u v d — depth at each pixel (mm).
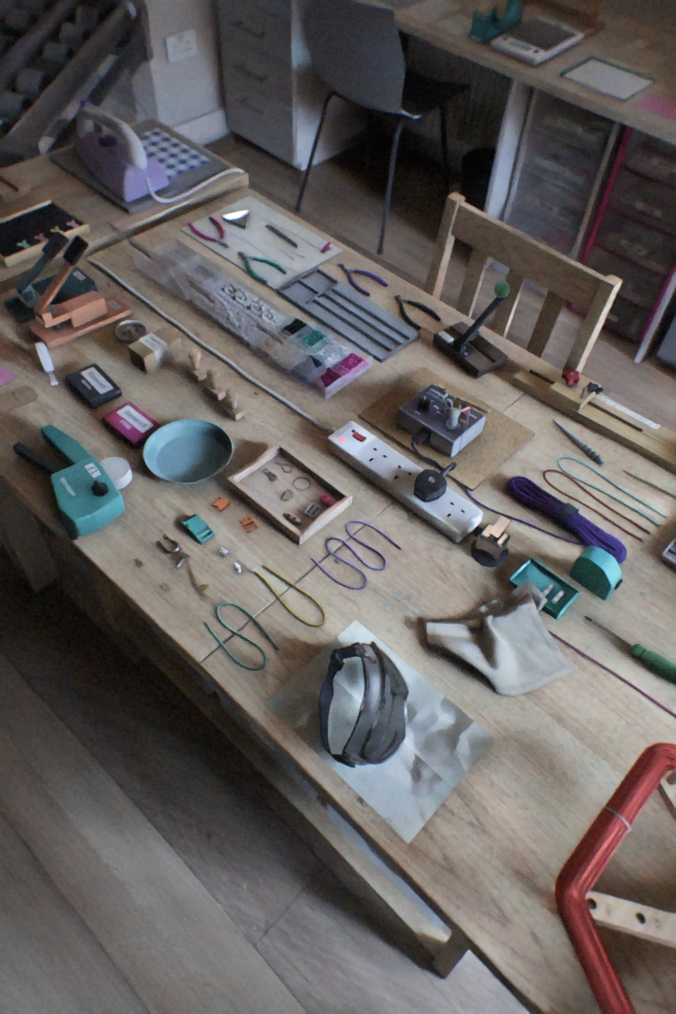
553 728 1046
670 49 2527
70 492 1201
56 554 2068
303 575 1178
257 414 1392
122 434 1322
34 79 2148
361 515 1258
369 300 1608
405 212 3246
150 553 1188
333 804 982
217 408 1396
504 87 3019
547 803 984
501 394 1463
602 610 1169
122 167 1733
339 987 1495
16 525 1800
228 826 1658
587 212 2629
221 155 3444
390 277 1682
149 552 1189
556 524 1269
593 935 817
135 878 1590
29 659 1875
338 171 3423
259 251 1709
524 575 1195
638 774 927
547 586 1184
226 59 3283
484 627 1114
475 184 2931
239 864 1614
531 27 2506
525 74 2382
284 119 3235
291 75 3078
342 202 3267
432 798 978
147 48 2619
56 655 1884
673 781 932
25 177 1835
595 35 2575
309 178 3372
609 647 1130
